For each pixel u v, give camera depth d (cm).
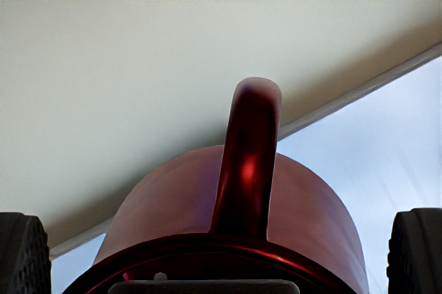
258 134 22.7
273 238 23.2
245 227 22.8
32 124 43.6
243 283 16.0
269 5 41.6
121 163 43.8
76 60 42.7
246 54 42.2
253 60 42.3
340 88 42.3
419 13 41.4
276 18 41.7
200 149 28.8
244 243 21.7
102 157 43.8
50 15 42.3
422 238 21.6
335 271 23.7
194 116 43.1
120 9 42.0
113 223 27.6
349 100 40.8
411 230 21.9
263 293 15.7
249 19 41.8
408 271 21.2
